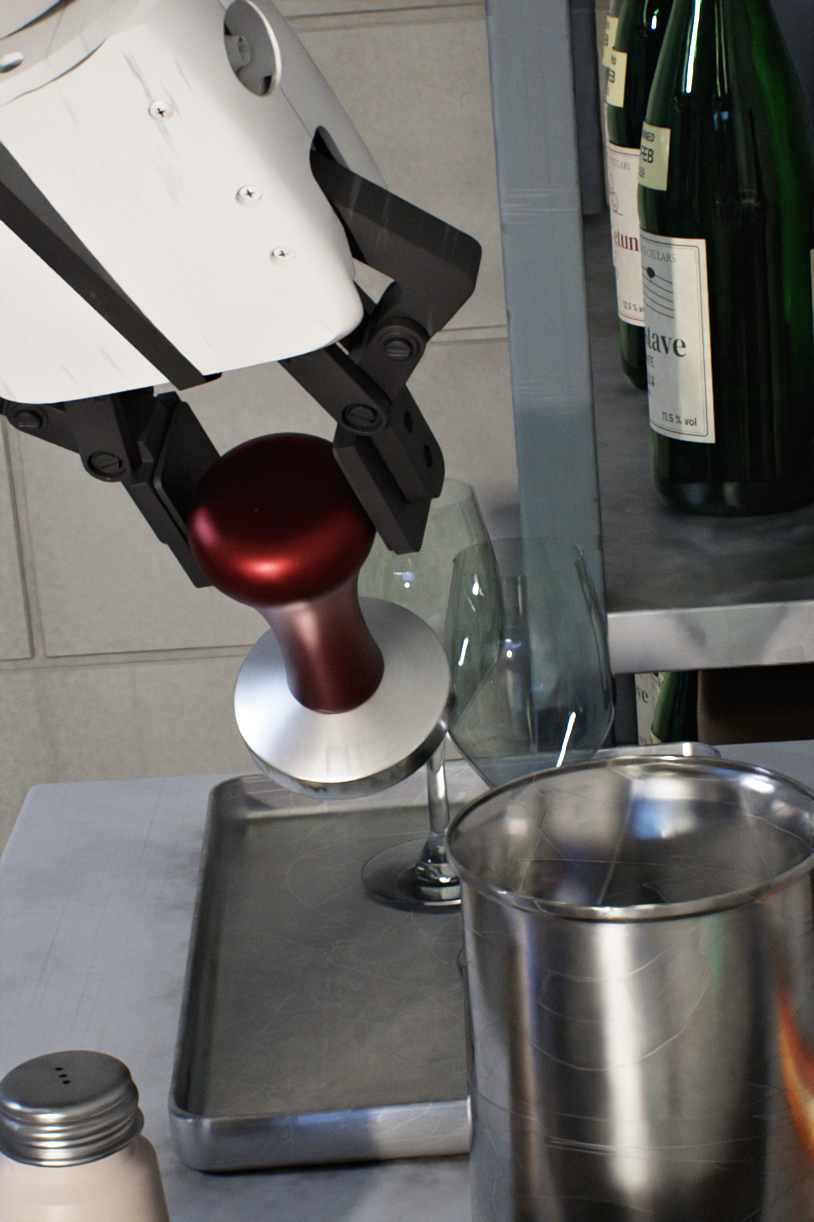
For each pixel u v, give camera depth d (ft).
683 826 2.955
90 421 2.405
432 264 2.256
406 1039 3.536
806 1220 2.775
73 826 4.254
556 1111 2.721
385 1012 3.607
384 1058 3.496
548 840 2.946
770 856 2.905
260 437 2.473
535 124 4.218
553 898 2.969
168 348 2.285
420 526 2.465
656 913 2.626
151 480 2.443
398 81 7.226
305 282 2.222
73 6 2.092
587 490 4.382
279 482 2.434
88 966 3.817
